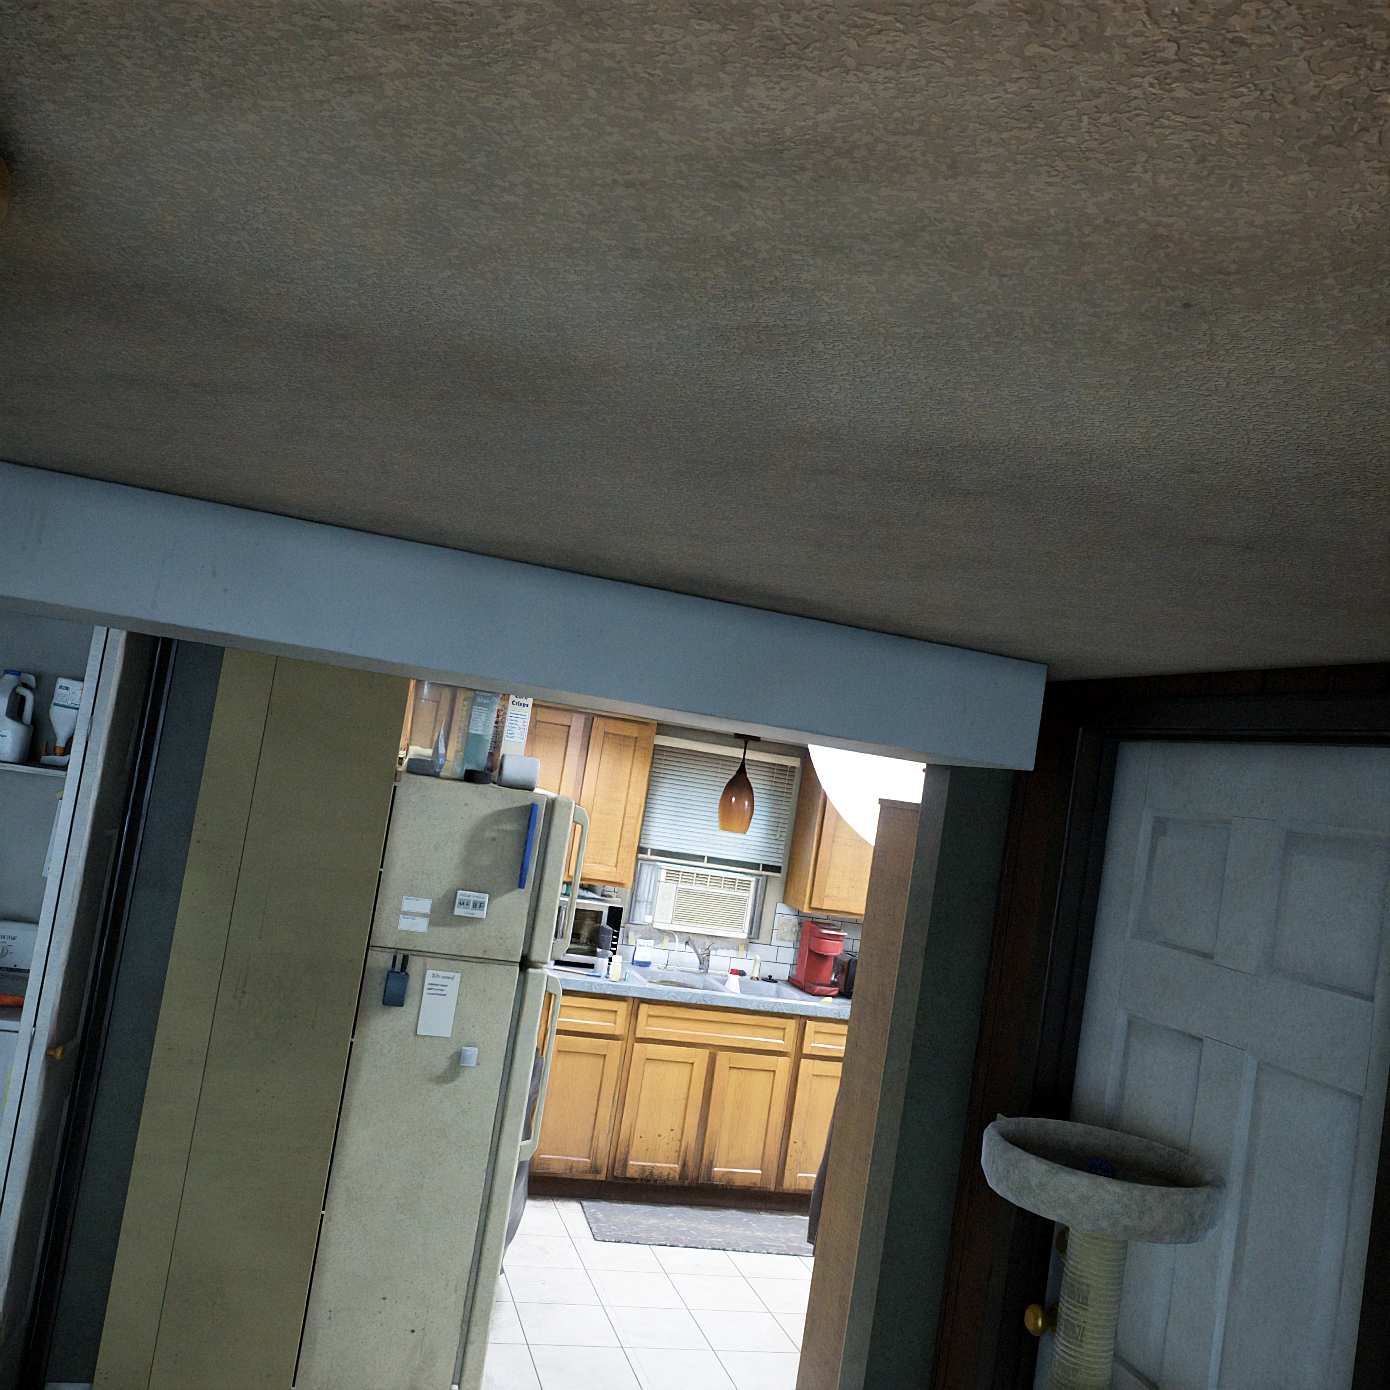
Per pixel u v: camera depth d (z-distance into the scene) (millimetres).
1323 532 1188
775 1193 5715
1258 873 2104
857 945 6413
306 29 594
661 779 6128
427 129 674
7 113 733
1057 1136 2116
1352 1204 1816
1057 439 1033
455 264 857
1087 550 1411
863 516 1415
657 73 585
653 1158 5478
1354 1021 1866
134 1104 3314
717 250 769
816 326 868
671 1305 4514
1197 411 918
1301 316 735
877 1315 2635
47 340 1209
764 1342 4330
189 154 750
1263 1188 1985
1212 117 552
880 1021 2937
